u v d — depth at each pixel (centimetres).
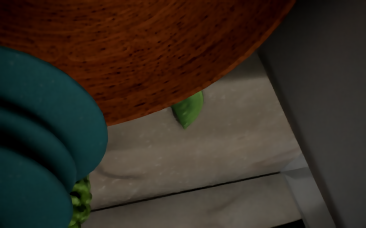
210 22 15.1
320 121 14.1
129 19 15.6
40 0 14.4
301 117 15.0
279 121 36.0
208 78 15.2
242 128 34.5
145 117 27.3
